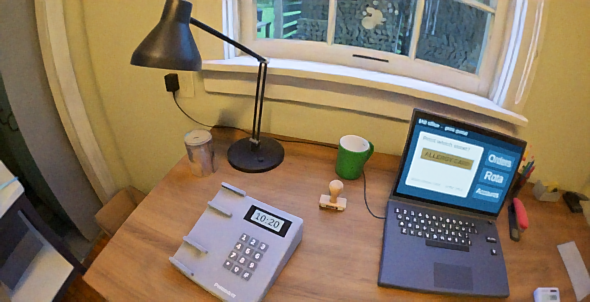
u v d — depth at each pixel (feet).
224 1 1.960
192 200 1.859
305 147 2.514
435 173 1.656
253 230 1.442
